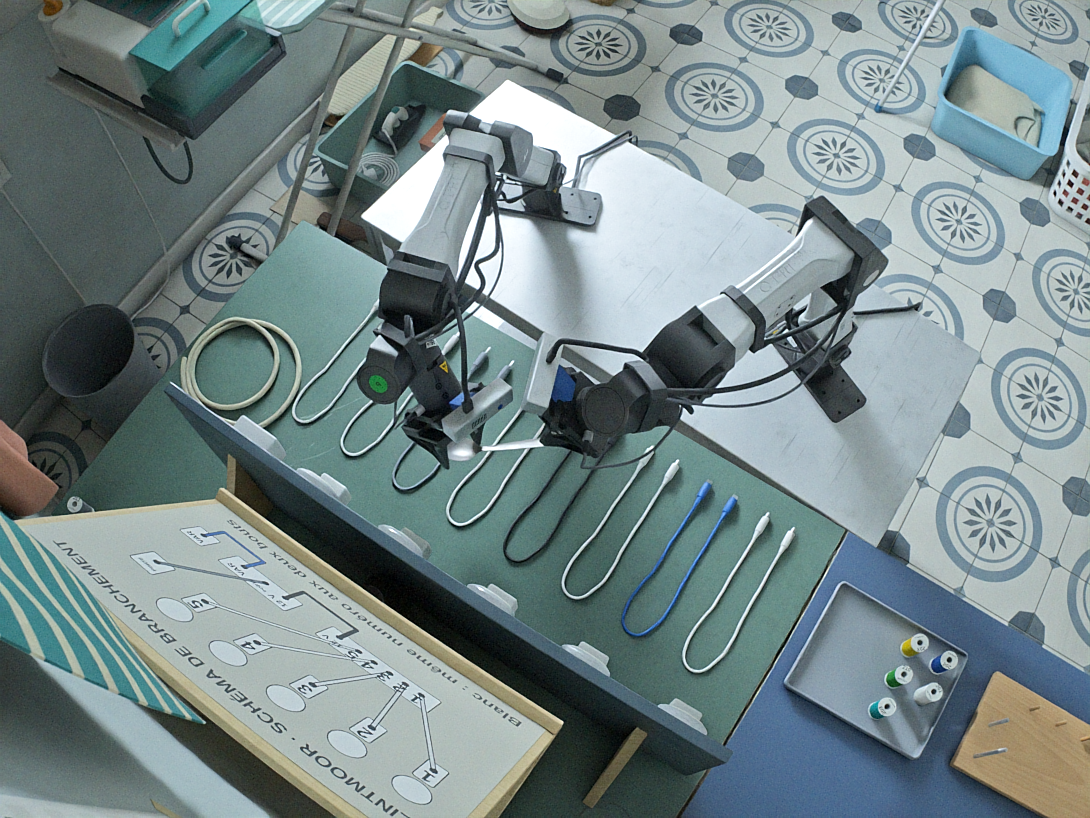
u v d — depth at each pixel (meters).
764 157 2.514
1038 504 2.047
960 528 2.030
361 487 1.303
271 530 0.947
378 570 1.155
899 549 2.014
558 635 1.207
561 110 1.653
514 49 2.720
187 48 1.330
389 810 0.604
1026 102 2.565
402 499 1.294
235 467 1.139
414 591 1.111
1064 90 2.490
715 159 2.511
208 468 1.320
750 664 1.181
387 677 0.798
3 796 0.269
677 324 0.976
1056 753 1.084
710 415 1.381
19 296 1.933
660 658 1.189
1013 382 2.192
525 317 1.461
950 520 2.039
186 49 1.329
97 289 2.170
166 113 1.410
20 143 1.707
